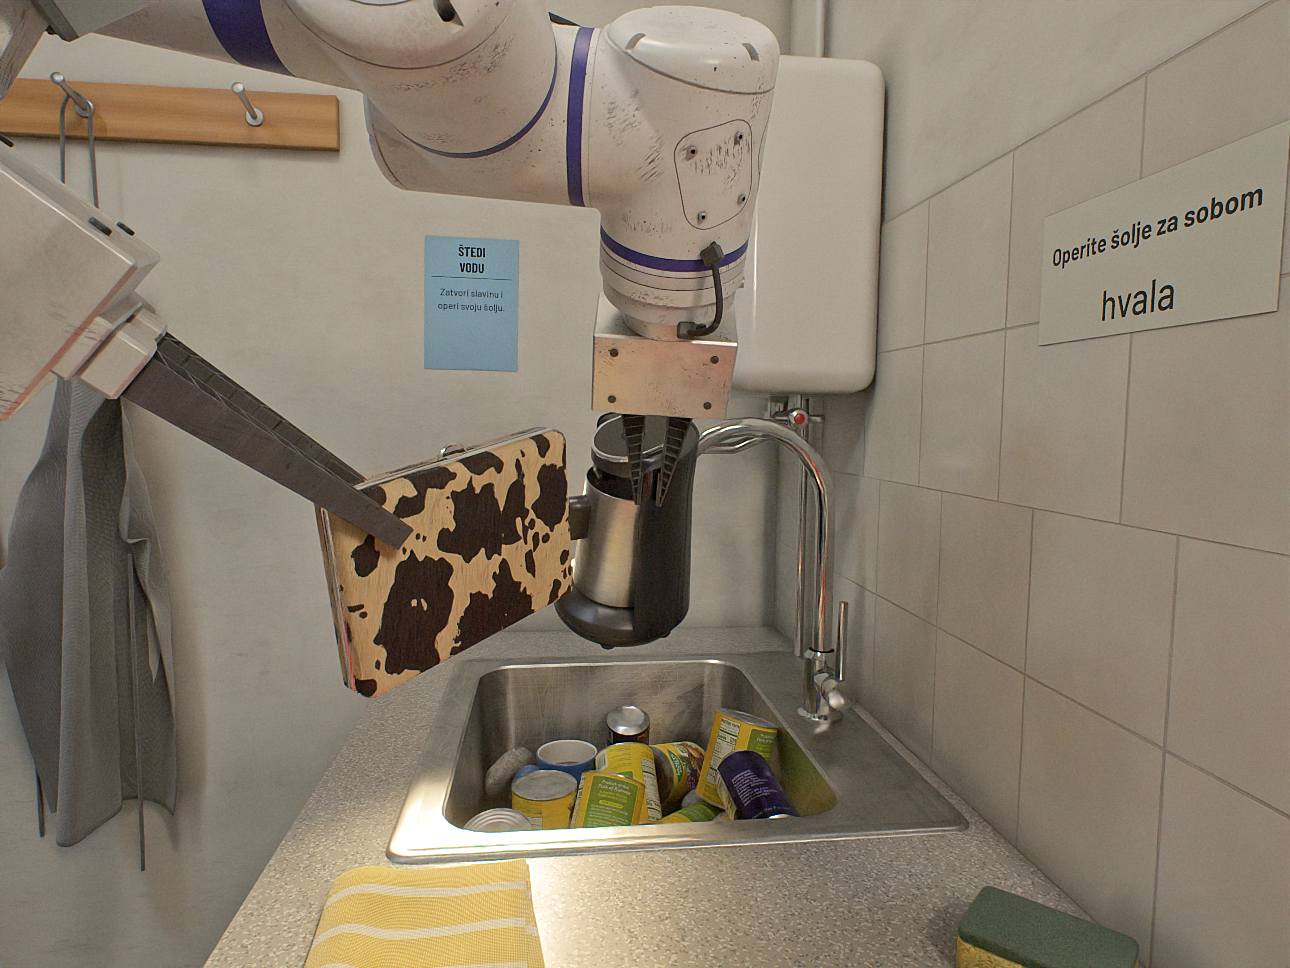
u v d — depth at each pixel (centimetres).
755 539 137.1
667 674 116.7
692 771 105.7
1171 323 50.0
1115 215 54.9
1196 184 48.1
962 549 75.4
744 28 44.7
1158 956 51.2
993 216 70.1
